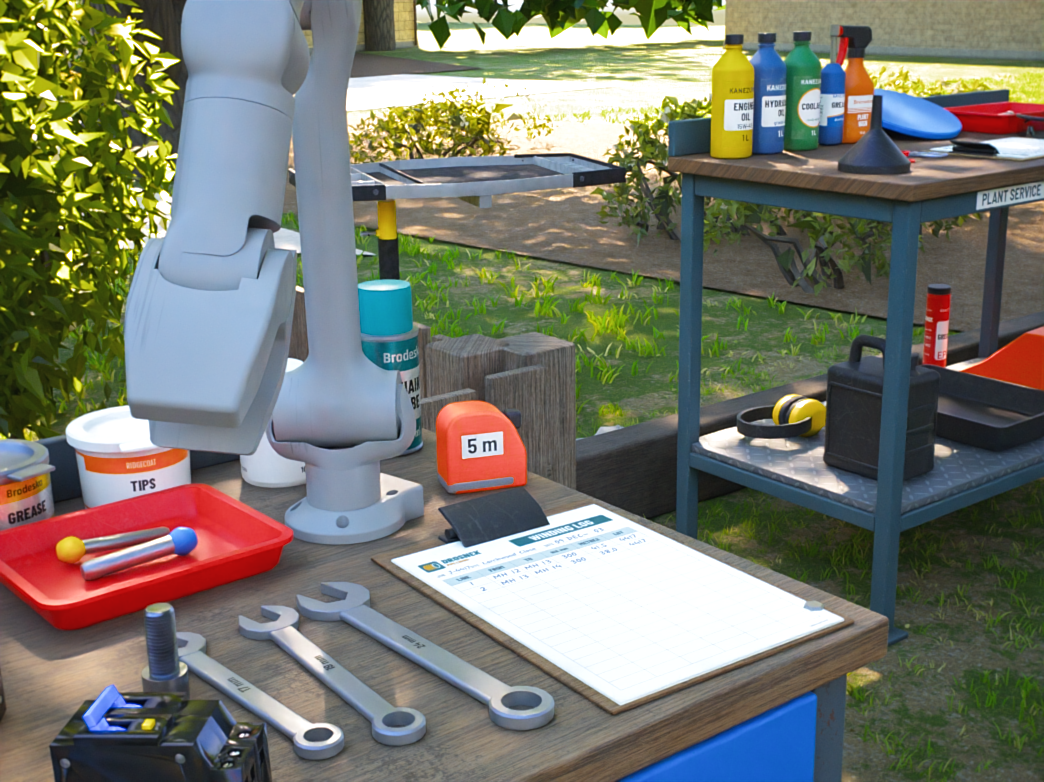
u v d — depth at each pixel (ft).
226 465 4.563
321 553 3.834
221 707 2.597
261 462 4.328
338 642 3.308
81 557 3.758
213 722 2.547
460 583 3.577
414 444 4.642
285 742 2.870
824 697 3.402
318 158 3.623
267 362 2.758
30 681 3.146
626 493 10.469
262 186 2.662
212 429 2.707
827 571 9.631
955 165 8.539
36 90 9.067
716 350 15.273
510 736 2.878
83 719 2.485
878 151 8.224
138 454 4.010
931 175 8.117
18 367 8.606
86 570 3.625
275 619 3.422
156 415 2.518
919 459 8.932
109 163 10.898
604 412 13.346
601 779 2.864
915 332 16.094
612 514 4.027
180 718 2.546
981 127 10.293
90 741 2.466
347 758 2.806
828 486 8.858
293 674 3.156
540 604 3.447
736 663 3.145
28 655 3.270
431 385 6.111
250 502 4.228
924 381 8.786
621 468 10.380
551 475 6.133
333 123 3.604
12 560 3.757
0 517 3.799
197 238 2.614
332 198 3.669
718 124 9.014
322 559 3.793
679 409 9.716
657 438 10.558
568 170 11.877
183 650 3.227
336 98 3.584
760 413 9.968
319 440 3.901
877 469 8.862
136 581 3.426
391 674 3.148
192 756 2.454
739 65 8.883
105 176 11.682
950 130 9.958
